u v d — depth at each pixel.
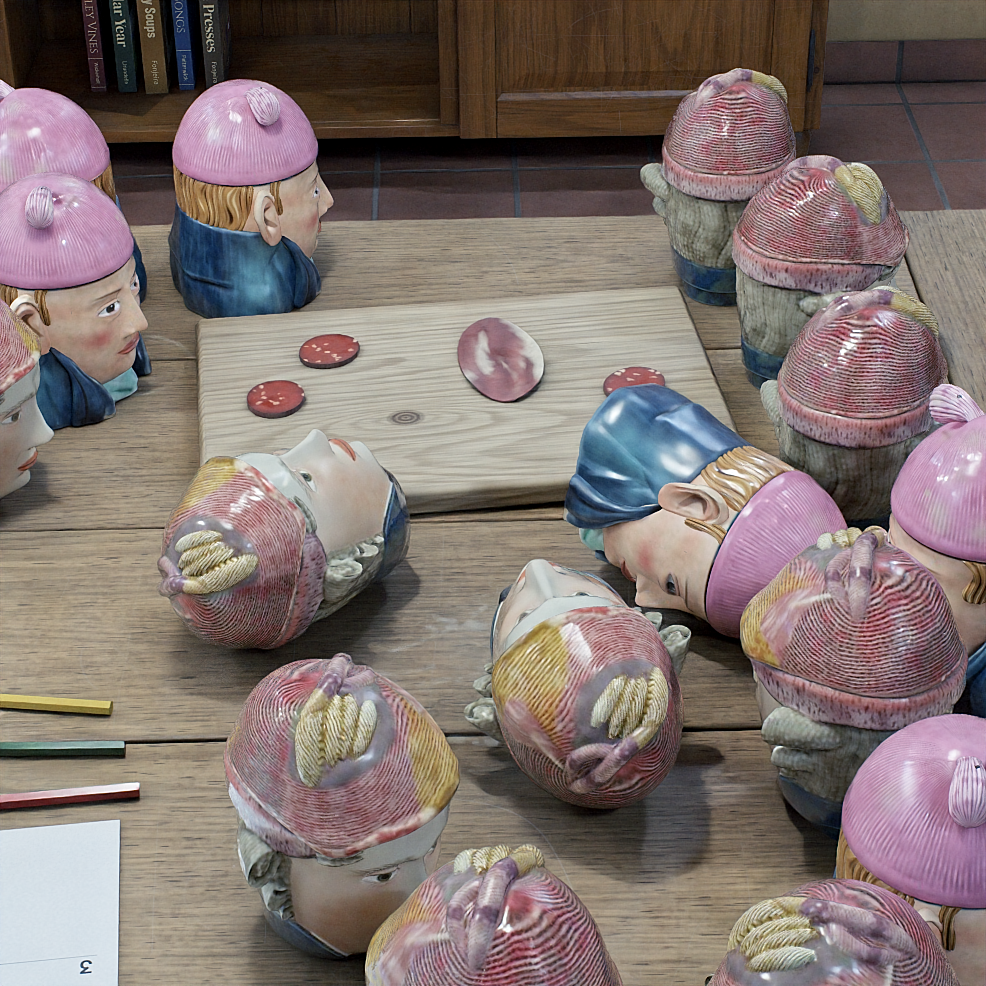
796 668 0.984
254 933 0.993
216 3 3.253
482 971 0.804
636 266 1.491
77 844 1.039
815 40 3.162
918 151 3.382
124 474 1.294
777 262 1.296
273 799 0.913
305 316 1.405
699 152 1.388
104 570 1.217
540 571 1.047
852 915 0.800
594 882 1.017
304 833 0.907
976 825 0.856
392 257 1.505
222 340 1.381
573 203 3.254
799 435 1.180
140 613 1.185
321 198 1.451
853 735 0.985
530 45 3.136
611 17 3.116
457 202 3.261
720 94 1.394
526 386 1.326
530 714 1.005
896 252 1.307
